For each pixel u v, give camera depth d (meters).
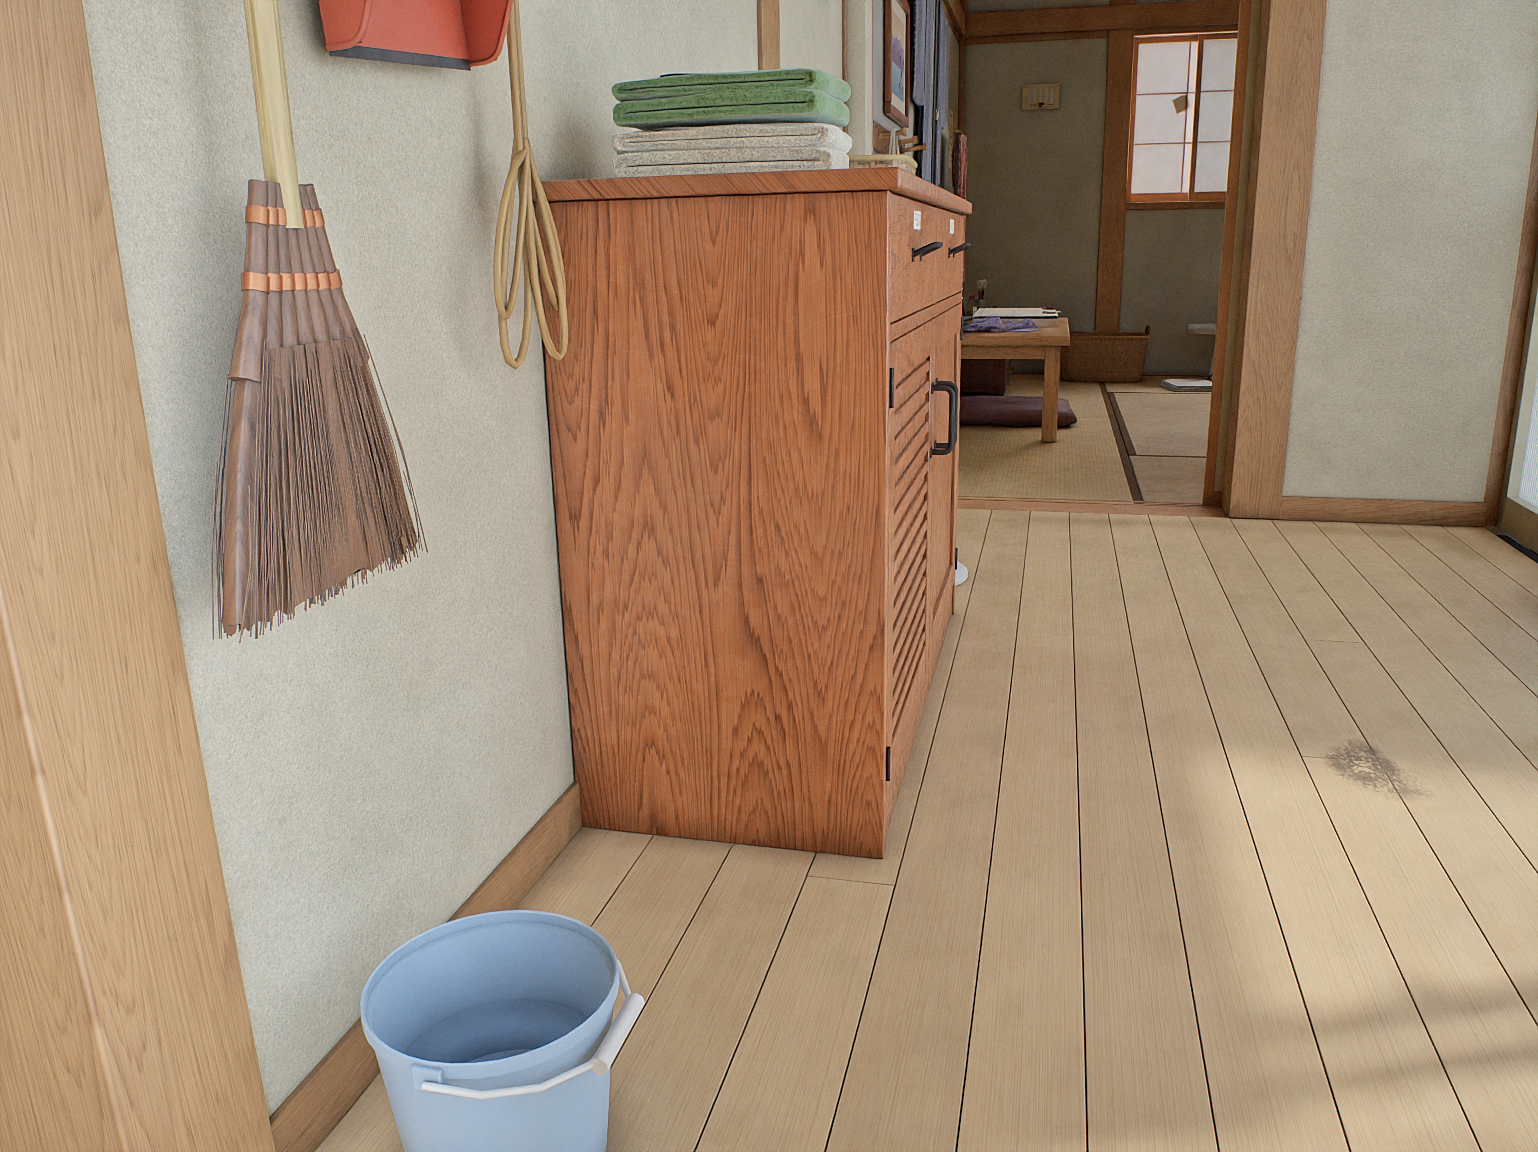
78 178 0.688
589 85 1.464
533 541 1.371
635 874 1.421
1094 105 6.393
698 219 1.279
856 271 1.252
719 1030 1.130
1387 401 3.014
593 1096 0.913
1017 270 6.738
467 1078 0.831
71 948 0.716
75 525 0.701
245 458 0.781
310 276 0.840
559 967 1.022
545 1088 0.841
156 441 0.779
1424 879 1.361
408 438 1.092
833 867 1.428
